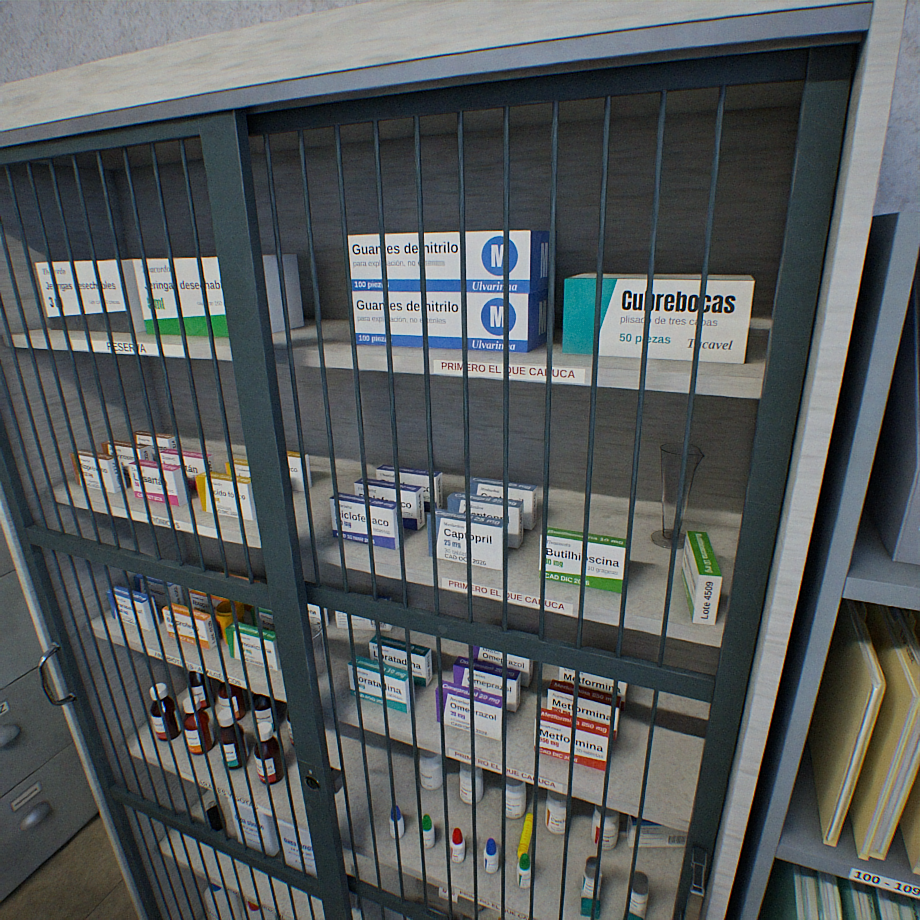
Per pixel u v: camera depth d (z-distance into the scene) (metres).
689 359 0.616
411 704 0.812
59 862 1.798
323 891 1.002
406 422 1.025
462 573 0.760
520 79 0.503
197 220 1.057
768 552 0.548
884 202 0.694
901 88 0.652
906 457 0.530
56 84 0.647
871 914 0.675
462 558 0.782
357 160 0.904
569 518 0.903
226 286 0.655
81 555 0.950
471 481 0.887
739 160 0.714
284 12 0.899
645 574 0.748
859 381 0.477
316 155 0.927
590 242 0.813
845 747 0.601
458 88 0.525
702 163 0.730
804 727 0.573
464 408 0.631
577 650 0.674
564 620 1.032
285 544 0.752
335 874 0.968
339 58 0.515
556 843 1.030
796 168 0.444
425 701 0.943
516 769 0.818
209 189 0.622
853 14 0.376
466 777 1.088
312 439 1.118
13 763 1.653
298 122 0.595
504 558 0.673
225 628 1.031
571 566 0.722
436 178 0.866
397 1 0.481
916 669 0.555
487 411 0.958
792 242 0.461
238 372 0.689
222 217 0.628
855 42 0.401
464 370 0.616
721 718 0.623
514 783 1.055
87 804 1.891
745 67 0.440
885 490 0.579
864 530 0.591
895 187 0.685
